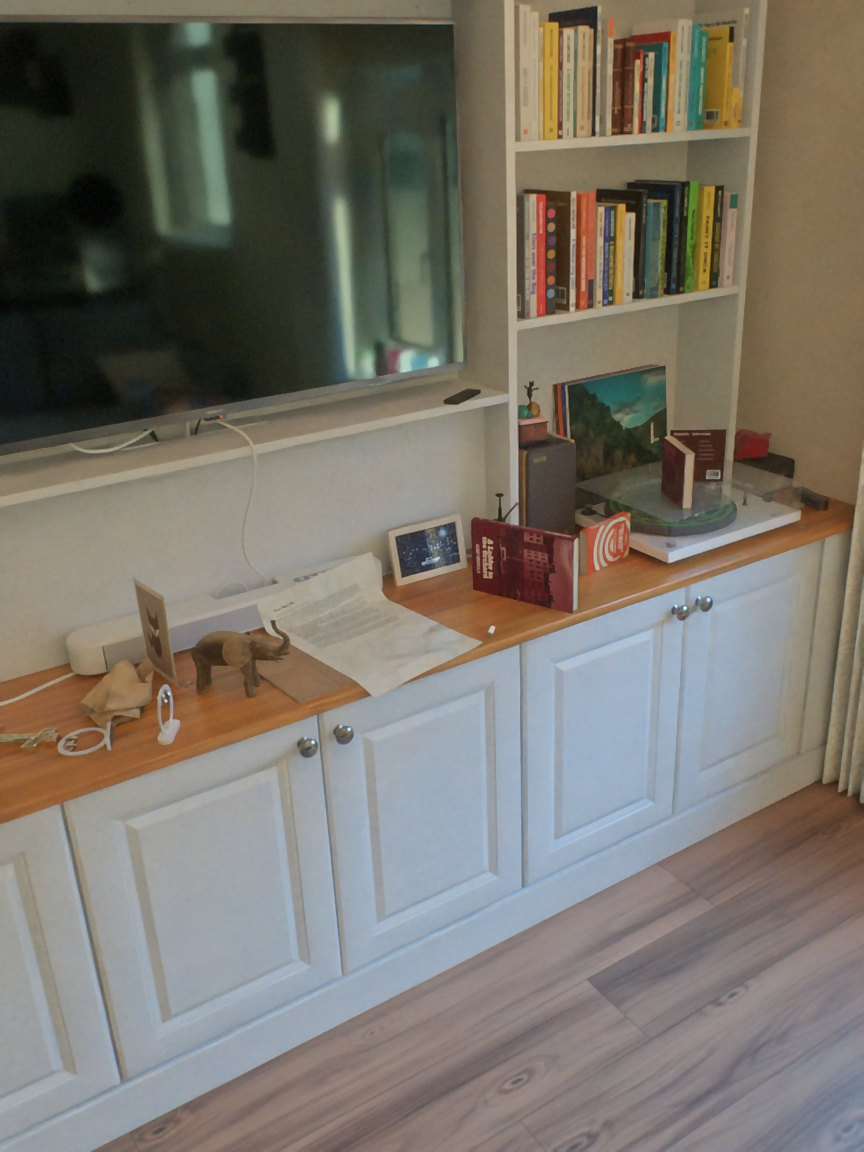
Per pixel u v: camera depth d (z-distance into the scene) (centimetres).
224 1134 191.7
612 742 232.5
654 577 226.2
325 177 196.6
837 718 271.6
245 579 215.8
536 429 235.9
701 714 247.1
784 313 264.7
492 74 203.9
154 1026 189.0
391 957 215.9
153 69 174.6
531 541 211.0
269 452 209.6
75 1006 178.2
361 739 194.5
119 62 171.6
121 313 184.4
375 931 211.6
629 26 235.3
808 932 232.2
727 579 236.0
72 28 166.4
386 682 189.4
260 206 191.7
